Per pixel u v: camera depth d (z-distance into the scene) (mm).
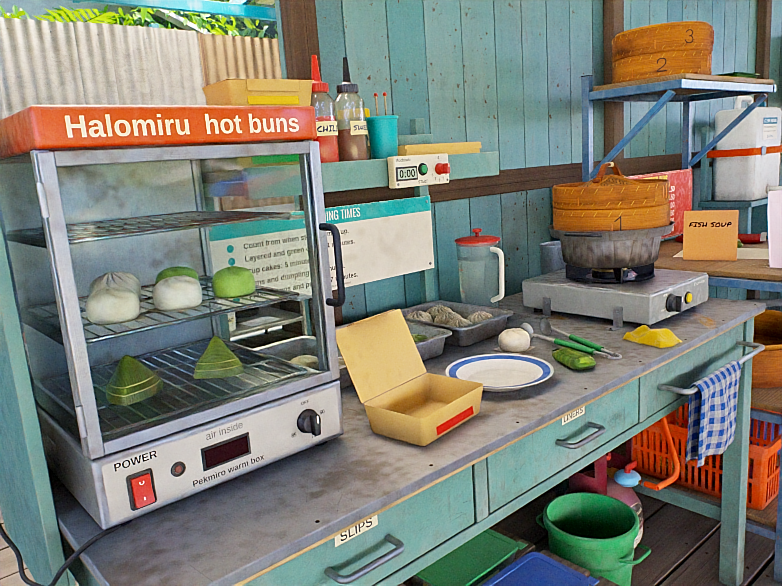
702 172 2629
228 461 863
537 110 2110
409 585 1521
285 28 1456
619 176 1617
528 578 1380
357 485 857
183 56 4389
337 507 805
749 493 1954
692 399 1363
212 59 4519
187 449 824
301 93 1189
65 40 3910
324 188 1194
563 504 1766
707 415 1346
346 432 1030
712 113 2957
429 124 1804
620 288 1527
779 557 1785
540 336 1422
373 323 1090
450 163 1404
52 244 699
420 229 1670
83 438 755
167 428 804
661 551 1972
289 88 1168
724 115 2565
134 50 4176
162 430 799
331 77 1570
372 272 1579
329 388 964
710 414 1374
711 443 1392
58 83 3910
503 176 1961
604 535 1765
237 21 20797
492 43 1935
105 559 729
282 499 835
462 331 1430
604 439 1233
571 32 2188
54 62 3884
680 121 2766
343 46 1583
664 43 1828
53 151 745
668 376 1386
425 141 1637
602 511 1760
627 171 2431
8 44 3719
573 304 1606
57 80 3905
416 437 956
